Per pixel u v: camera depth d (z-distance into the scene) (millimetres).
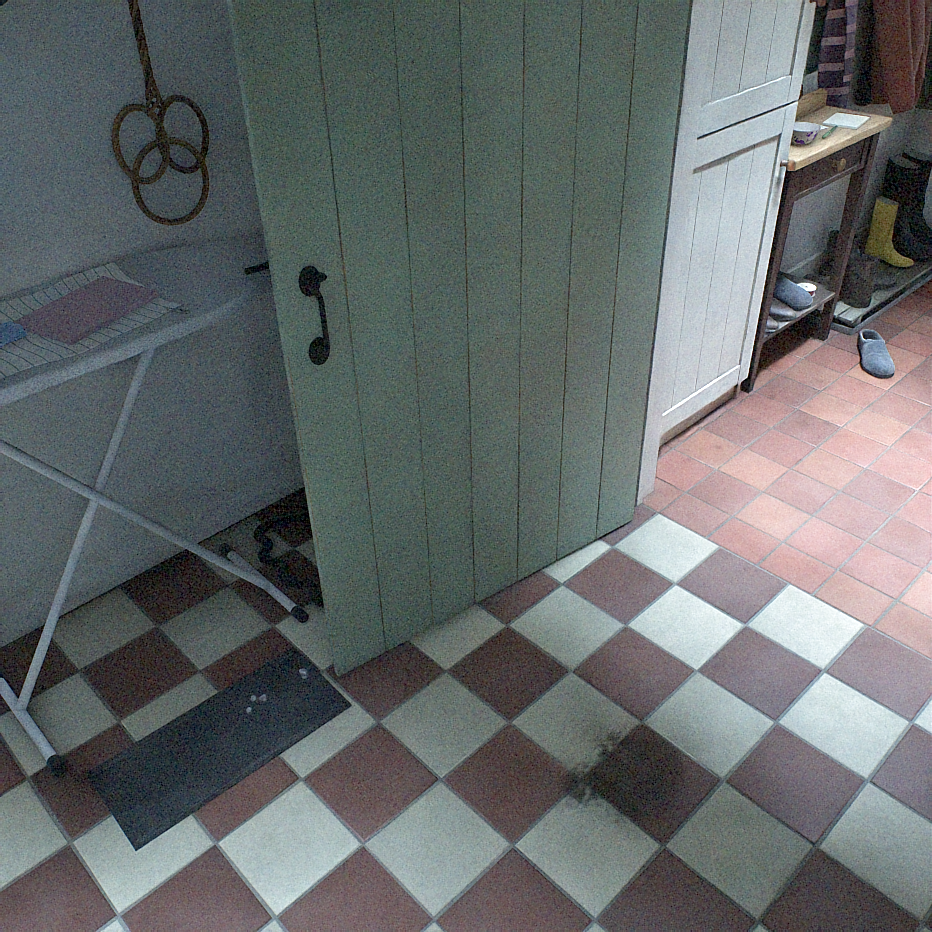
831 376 3144
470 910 1646
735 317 2764
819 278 3526
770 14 2222
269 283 1817
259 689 2070
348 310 1623
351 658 2080
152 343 1630
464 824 1786
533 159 1711
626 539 2470
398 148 1527
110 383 2114
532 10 1556
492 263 1772
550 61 1628
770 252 2731
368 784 1865
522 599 2292
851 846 1727
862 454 2763
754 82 2297
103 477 1916
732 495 2616
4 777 1901
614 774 1869
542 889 1674
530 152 1699
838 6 2907
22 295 1772
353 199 1522
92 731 1992
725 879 1681
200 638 2210
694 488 2647
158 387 2210
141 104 1838
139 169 1883
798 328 3438
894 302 3556
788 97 2430
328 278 1565
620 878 1688
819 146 2670
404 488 1921
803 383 3113
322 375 1655
